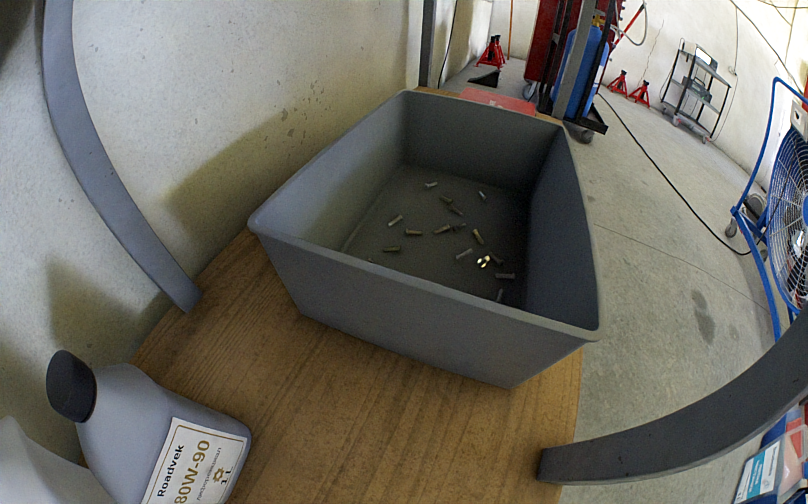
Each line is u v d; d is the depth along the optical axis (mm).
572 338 174
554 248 319
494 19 2457
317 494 215
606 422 386
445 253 429
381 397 290
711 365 414
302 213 302
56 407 56
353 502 213
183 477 136
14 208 106
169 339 314
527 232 466
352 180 395
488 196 529
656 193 920
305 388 292
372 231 456
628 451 125
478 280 396
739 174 1541
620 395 418
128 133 256
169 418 135
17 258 120
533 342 196
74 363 79
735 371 374
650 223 777
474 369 276
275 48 434
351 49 650
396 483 228
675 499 218
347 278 226
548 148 445
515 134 453
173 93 297
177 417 143
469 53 2024
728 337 454
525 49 2566
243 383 289
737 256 687
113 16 143
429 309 214
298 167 650
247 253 423
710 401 75
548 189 419
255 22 363
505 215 493
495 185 542
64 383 68
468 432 264
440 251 431
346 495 217
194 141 366
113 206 204
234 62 370
